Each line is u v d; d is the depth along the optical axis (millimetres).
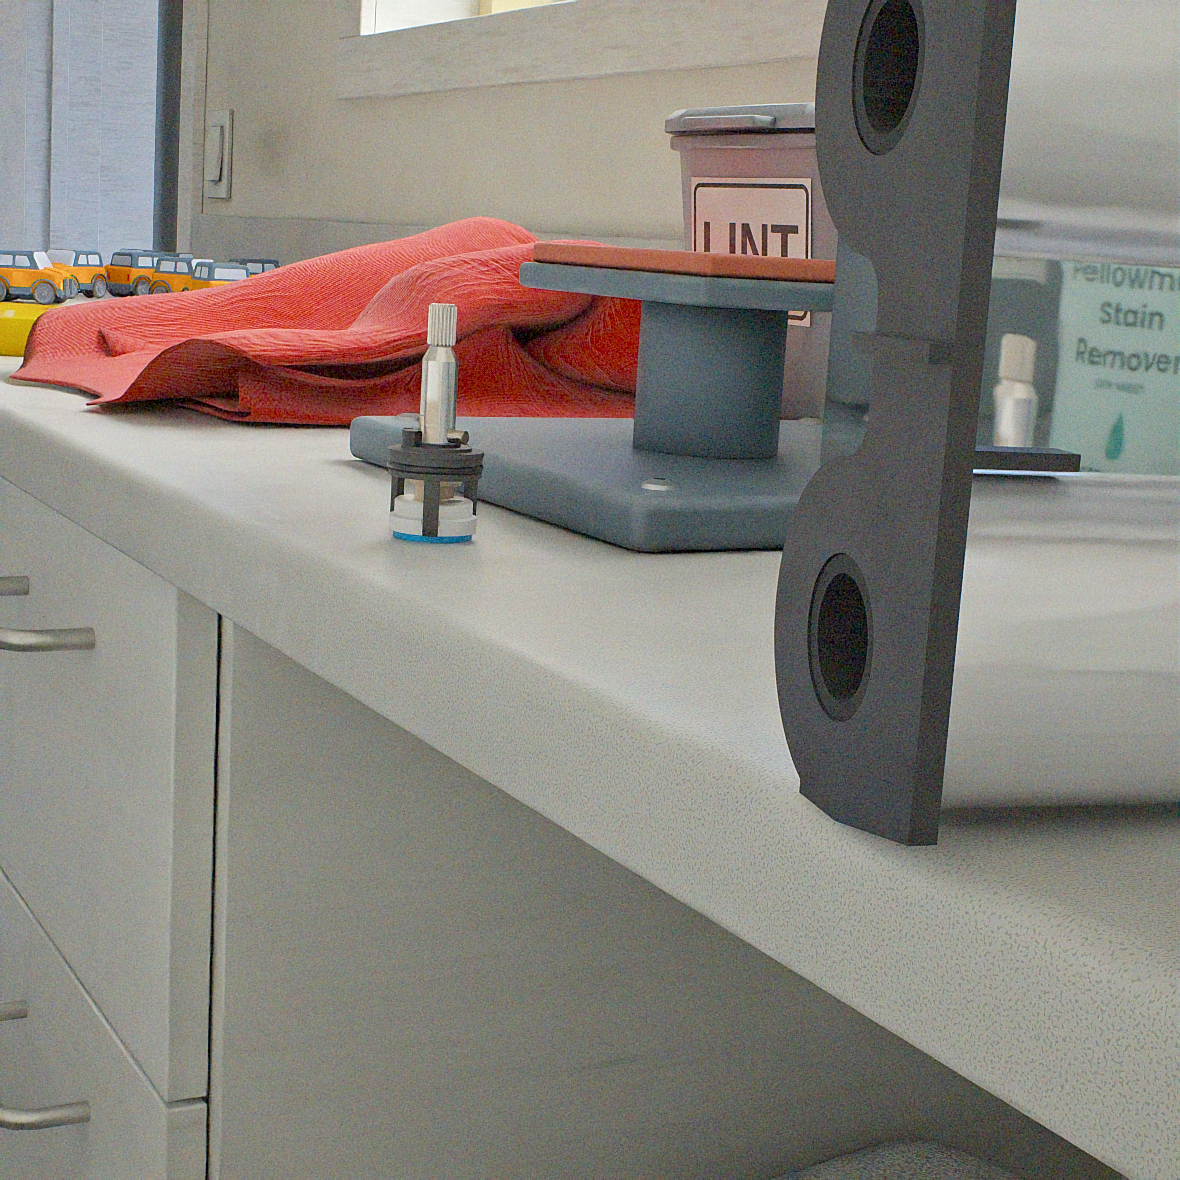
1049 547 310
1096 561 311
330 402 928
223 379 940
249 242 2397
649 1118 884
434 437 597
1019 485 321
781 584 354
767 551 621
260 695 753
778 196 1064
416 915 805
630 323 985
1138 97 292
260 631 592
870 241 316
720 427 713
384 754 783
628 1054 871
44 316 1098
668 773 381
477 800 808
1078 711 309
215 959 776
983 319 287
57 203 3571
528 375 1005
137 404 975
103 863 848
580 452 706
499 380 993
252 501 662
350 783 779
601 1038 862
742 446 716
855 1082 941
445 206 1933
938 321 292
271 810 764
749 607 522
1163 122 294
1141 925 285
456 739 468
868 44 320
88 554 852
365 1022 803
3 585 950
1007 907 297
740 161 1090
